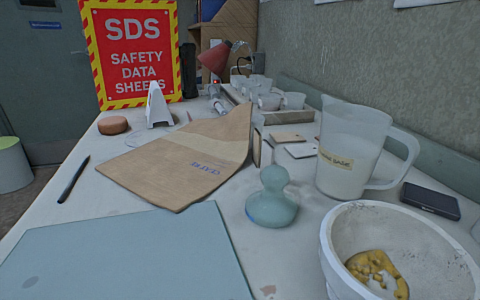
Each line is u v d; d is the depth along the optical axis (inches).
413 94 17.51
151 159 16.98
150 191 13.57
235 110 18.72
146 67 27.31
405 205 13.29
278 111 24.22
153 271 8.80
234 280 8.66
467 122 14.11
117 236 10.24
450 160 14.74
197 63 78.94
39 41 64.09
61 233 10.11
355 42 22.71
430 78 16.03
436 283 7.17
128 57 25.96
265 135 21.90
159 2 24.81
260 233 11.31
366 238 9.21
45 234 9.99
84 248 9.48
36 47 64.51
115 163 16.27
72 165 16.07
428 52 15.91
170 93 29.94
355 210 8.98
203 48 46.25
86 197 13.01
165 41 26.95
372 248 9.12
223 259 9.52
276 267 9.60
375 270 8.68
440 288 6.97
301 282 8.96
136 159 16.89
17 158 66.23
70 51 67.53
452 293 6.53
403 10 17.26
